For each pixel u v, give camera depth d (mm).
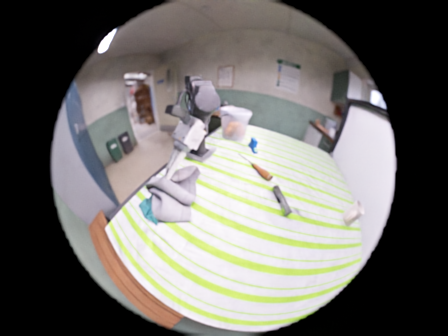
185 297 84
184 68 1614
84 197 267
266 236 226
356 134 279
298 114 1387
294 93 1205
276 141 706
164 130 2775
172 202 258
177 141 273
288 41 578
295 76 1004
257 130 855
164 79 1738
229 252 196
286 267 143
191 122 245
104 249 186
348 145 386
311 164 504
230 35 859
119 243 140
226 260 179
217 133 740
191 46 1182
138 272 99
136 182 1239
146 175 1376
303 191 346
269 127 1797
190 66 1551
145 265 126
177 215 241
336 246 126
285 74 1069
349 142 373
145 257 145
